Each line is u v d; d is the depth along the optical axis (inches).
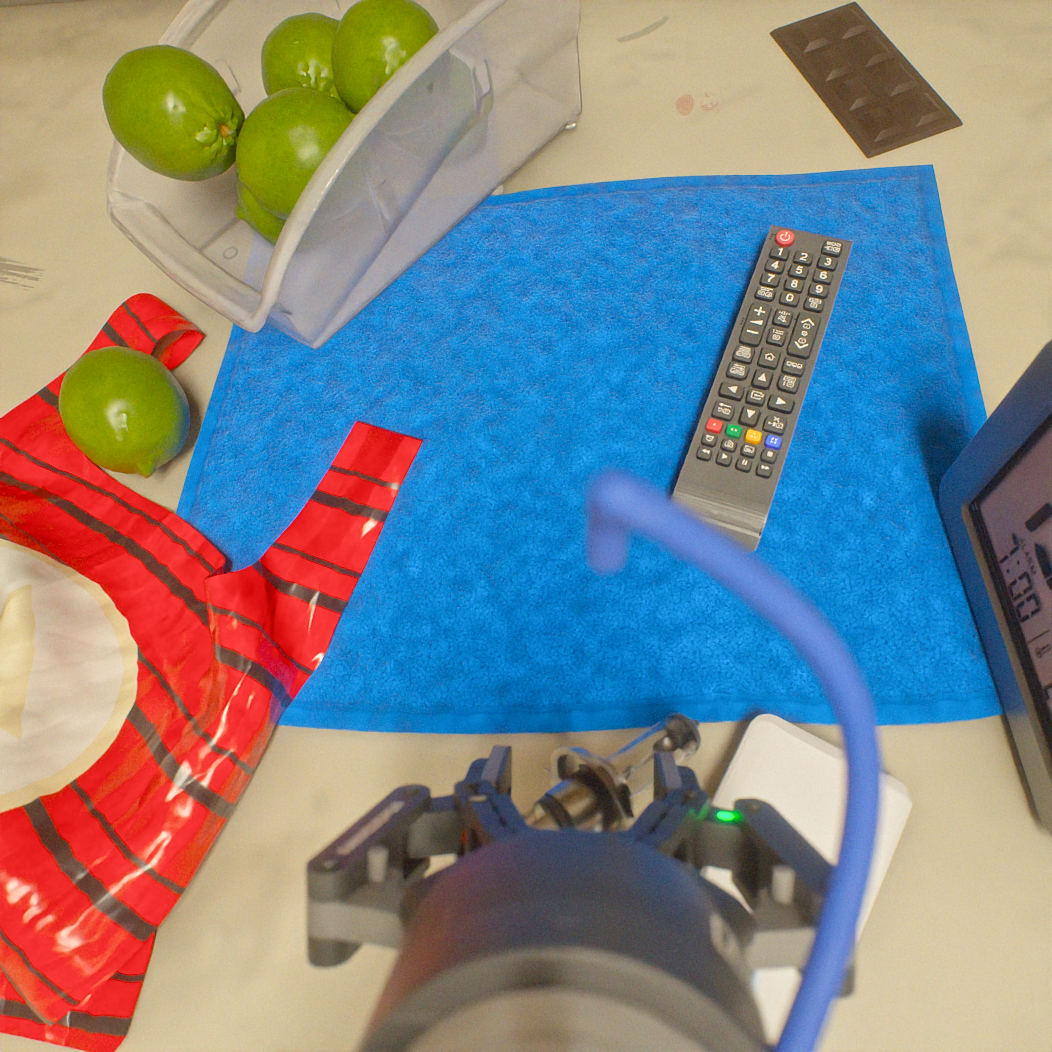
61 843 12.69
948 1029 11.73
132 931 12.49
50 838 12.67
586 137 20.15
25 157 22.26
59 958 12.02
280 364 18.03
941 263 17.16
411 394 17.29
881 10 20.87
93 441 15.51
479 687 14.44
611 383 16.83
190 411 17.97
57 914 12.12
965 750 13.26
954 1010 11.81
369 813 8.92
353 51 15.23
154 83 14.76
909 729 13.50
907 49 20.17
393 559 15.68
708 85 20.43
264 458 17.00
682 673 14.13
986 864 12.55
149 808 12.93
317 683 14.81
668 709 13.92
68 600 14.91
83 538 16.42
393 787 14.05
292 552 15.47
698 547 4.37
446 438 16.70
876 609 14.24
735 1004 4.90
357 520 16.02
